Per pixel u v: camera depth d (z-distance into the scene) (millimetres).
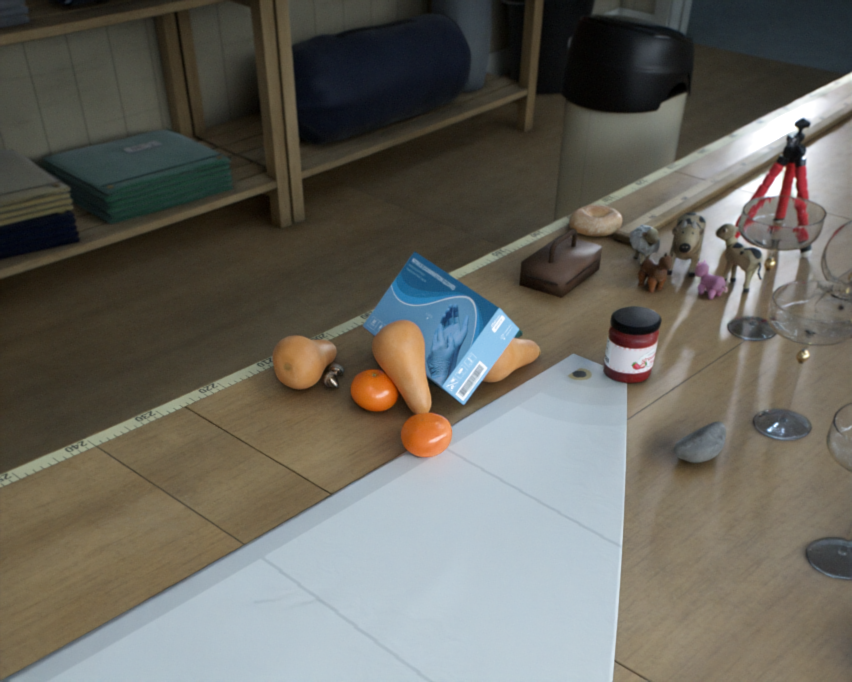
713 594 1087
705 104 4179
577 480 1238
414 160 3754
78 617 1049
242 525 1166
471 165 3726
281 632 1035
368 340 1490
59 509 1182
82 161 3034
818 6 5145
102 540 1142
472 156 3788
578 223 1750
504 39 4388
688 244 1571
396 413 1347
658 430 1322
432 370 1328
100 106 3248
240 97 3585
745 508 1200
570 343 1489
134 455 1265
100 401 2537
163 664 1000
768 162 1975
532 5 3712
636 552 1138
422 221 3371
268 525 1167
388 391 1323
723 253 1706
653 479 1242
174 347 2742
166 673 991
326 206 3446
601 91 2573
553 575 1107
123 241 3207
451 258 3173
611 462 1267
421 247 3228
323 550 1134
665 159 2708
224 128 3528
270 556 1124
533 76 3861
